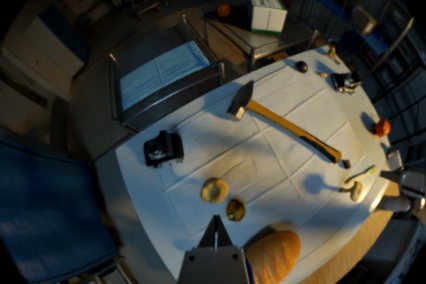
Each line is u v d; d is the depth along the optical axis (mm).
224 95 465
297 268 299
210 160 418
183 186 407
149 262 1074
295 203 361
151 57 553
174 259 351
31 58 632
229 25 561
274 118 398
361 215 302
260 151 410
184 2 2095
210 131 439
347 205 328
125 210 1235
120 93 522
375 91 1251
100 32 2345
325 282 330
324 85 440
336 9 516
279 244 280
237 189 391
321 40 957
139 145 453
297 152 396
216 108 455
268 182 386
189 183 408
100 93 1667
